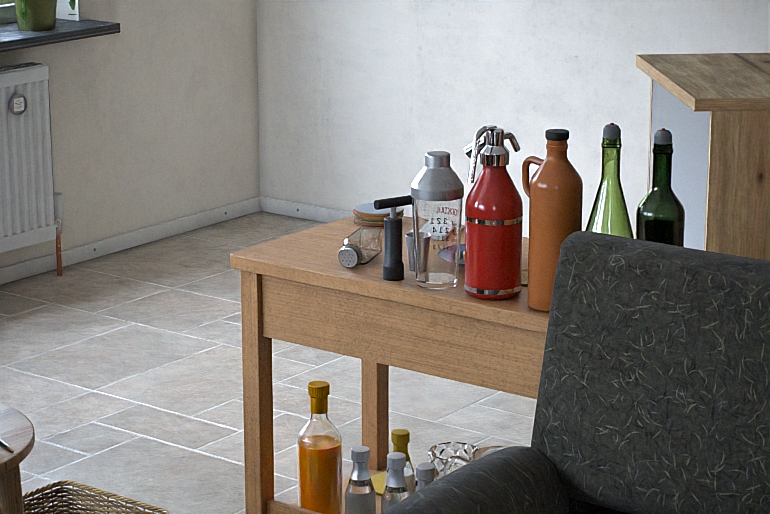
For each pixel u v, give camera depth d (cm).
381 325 335.9
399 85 637.4
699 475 261.4
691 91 423.5
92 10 606.1
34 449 455.0
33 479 436.7
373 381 384.4
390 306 333.9
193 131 651.5
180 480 435.9
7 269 592.7
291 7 658.0
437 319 328.3
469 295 324.2
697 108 415.8
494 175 317.6
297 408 482.6
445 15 620.7
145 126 632.8
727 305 259.6
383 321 335.5
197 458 449.2
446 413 479.0
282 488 431.2
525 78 607.3
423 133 635.5
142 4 623.2
